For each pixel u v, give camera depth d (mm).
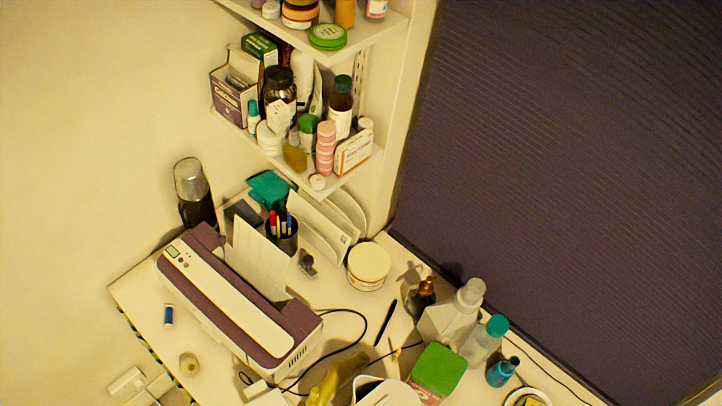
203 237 1115
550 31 649
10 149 685
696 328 702
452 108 881
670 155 605
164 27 829
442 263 1199
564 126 726
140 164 998
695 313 692
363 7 770
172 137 1031
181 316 1107
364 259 1181
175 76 930
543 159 792
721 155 532
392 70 880
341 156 897
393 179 1177
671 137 589
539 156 795
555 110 724
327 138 862
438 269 1201
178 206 1192
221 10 913
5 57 575
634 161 659
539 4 633
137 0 740
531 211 878
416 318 1176
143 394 1596
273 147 941
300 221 1242
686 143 574
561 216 835
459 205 1021
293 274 1220
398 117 979
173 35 859
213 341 1079
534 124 765
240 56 947
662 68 544
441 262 1201
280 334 964
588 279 865
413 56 864
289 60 1026
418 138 988
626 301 813
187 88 978
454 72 826
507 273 1026
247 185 1386
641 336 824
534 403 1023
